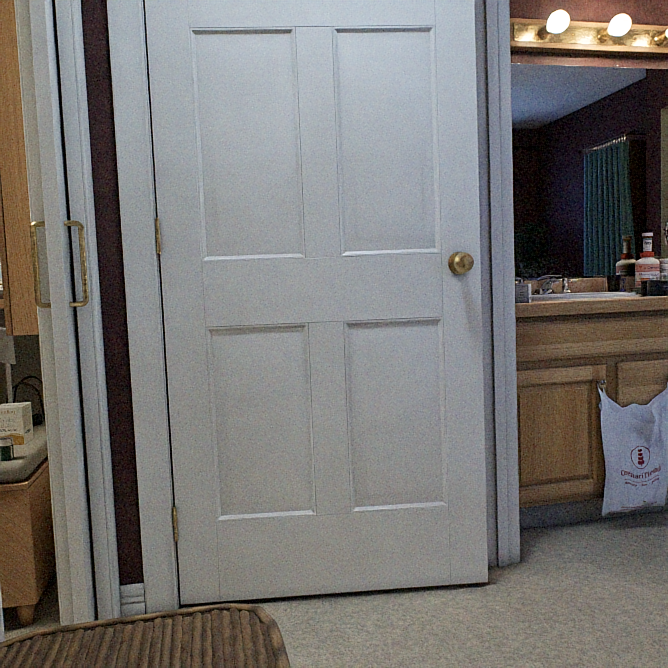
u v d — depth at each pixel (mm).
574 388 2198
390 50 1729
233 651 677
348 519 1812
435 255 1777
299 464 1793
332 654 1550
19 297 1710
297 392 1779
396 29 1728
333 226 1751
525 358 2148
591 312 2170
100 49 1658
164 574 1768
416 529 1828
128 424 1732
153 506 1748
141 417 1725
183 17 1683
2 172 1682
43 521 1832
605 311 2181
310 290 1758
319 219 1746
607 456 2190
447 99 1748
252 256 1744
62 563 1642
